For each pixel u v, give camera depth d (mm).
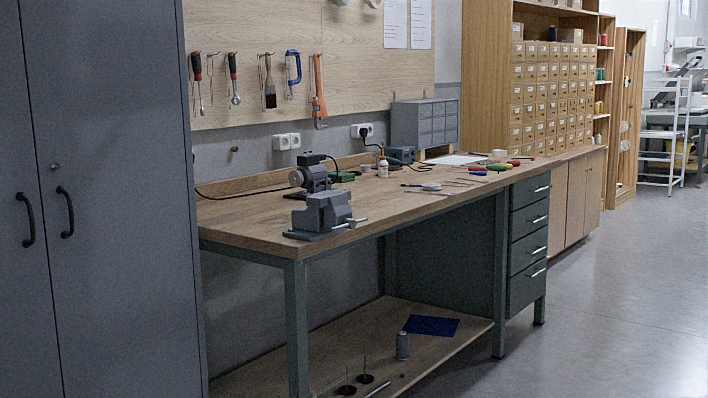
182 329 1846
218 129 2474
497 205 2913
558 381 2824
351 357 2672
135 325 1718
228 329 2629
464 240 3103
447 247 3169
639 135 6547
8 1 1376
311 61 2804
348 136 3124
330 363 2621
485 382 2827
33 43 1427
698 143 8164
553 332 3342
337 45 2932
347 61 3002
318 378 2496
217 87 2405
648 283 4058
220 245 1991
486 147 3918
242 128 2572
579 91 4733
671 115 7174
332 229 1731
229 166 2539
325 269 3093
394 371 2542
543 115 4176
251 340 2742
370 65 3147
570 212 4568
